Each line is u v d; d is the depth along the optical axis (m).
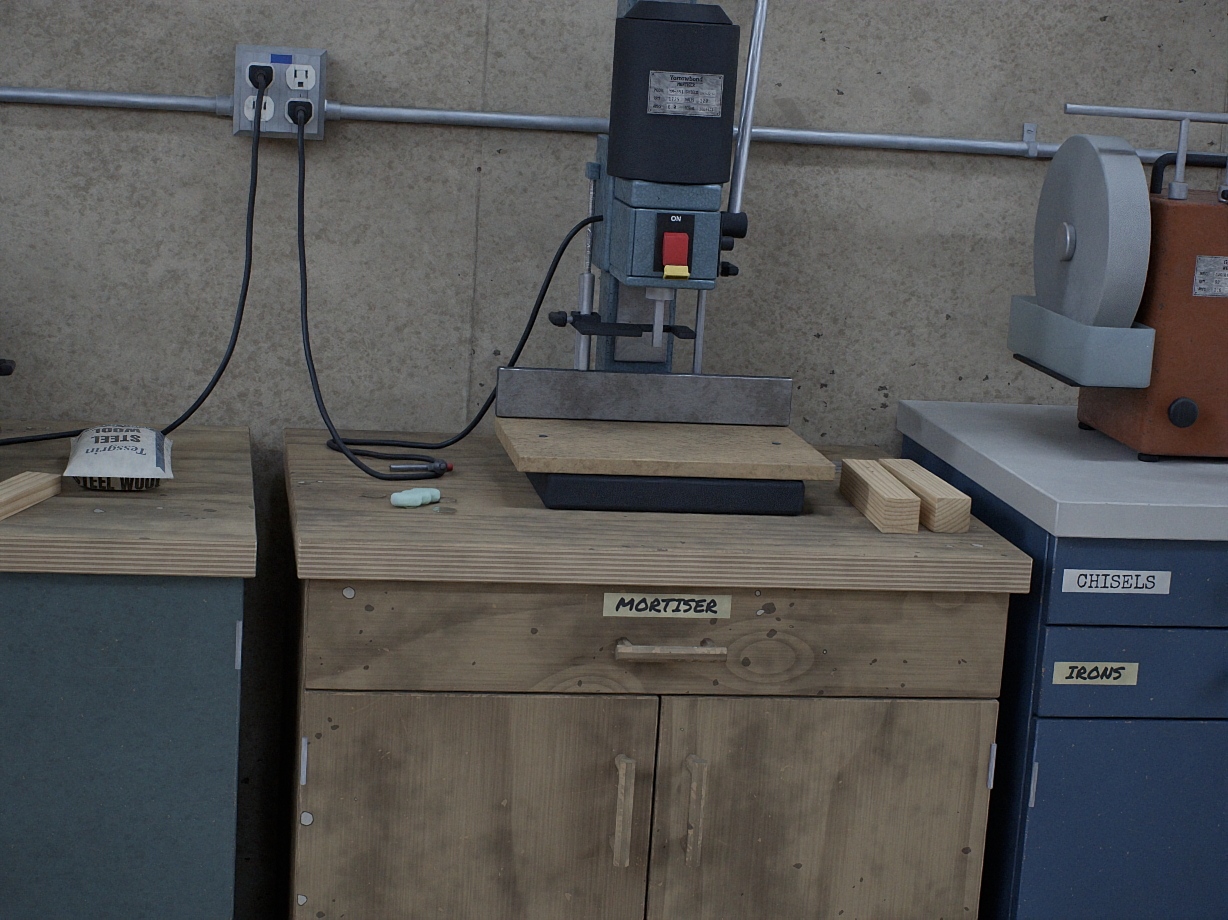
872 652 2.416
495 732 2.367
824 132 2.868
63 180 2.749
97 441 2.437
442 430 2.881
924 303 2.948
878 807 2.451
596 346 2.791
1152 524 2.411
